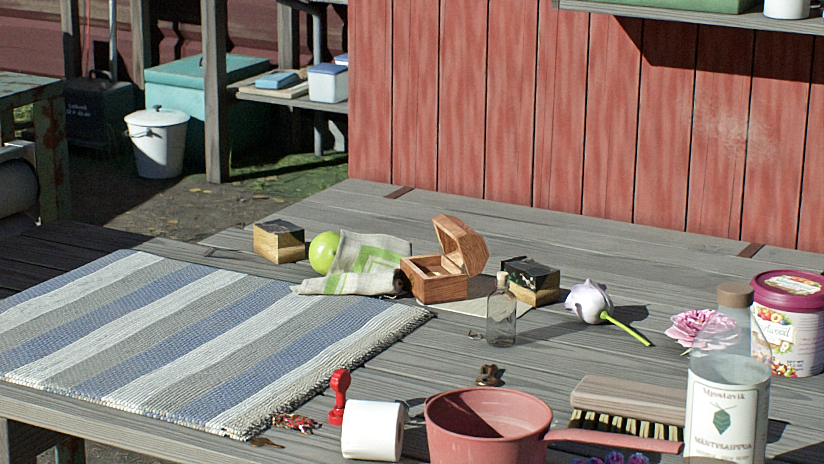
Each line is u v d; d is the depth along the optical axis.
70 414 1.982
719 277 3.535
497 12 3.964
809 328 2.084
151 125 5.767
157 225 5.347
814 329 2.087
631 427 1.919
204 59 5.691
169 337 2.196
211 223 5.372
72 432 1.987
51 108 2.674
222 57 5.695
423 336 2.233
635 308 2.345
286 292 2.367
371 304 2.323
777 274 2.157
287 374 2.079
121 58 6.652
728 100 3.745
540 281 2.332
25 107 6.770
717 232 3.844
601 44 3.857
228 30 6.363
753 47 3.688
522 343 2.212
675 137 3.830
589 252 3.687
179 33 6.491
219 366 2.102
